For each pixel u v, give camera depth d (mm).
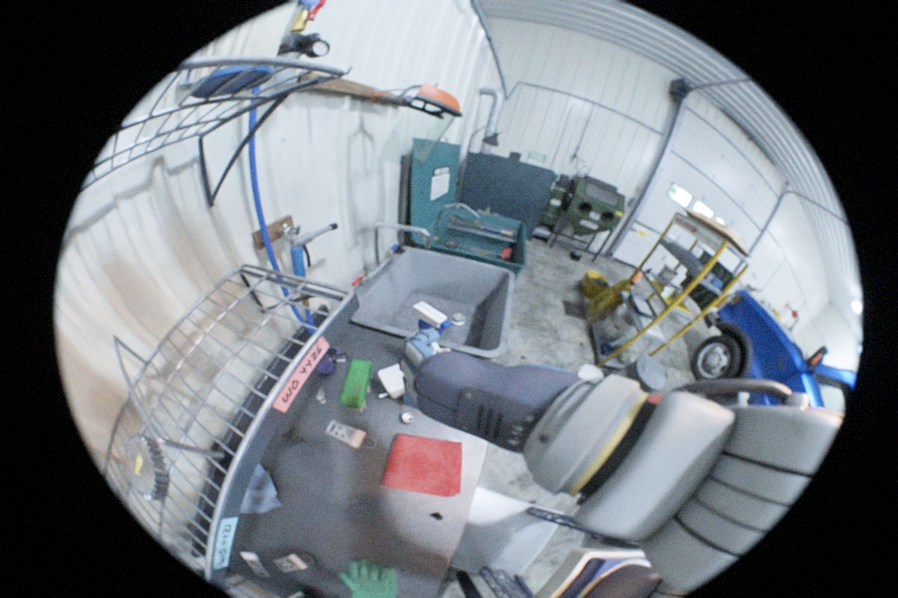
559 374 91
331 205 563
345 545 207
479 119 1499
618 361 1746
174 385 186
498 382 96
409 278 1218
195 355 252
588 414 59
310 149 354
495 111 1221
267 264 419
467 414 99
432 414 117
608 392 63
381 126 532
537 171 1548
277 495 258
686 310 1132
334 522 253
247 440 130
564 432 59
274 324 506
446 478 389
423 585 140
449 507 344
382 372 488
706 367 1657
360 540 230
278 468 317
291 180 367
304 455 369
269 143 230
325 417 462
